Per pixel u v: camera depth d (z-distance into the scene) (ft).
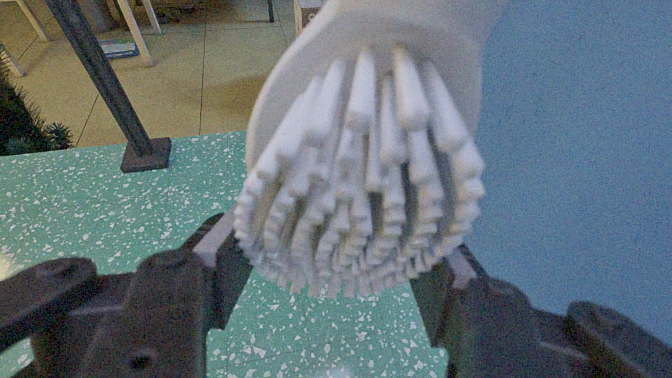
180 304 0.179
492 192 1.031
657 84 0.541
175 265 0.210
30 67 6.921
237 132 1.724
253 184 0.192
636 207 0.612
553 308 0.861
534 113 0.825
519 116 0.886
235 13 9.178
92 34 1.151
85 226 1.305
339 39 0.182
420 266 0.275
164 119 5.916
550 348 0.200
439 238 0.247
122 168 1.474
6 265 1.183
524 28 0.826
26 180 1.453
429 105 0.166
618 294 0.680
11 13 8.658
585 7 0.662
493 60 0.947
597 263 0.714
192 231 1.307
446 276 0.249
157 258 0.211
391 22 0.170
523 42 0.837
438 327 0.261
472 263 0.288
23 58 7.155
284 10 9.445
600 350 0.186
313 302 1.133
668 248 0.578
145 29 8.310
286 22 8.898
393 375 0.992
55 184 1.444
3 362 0.978
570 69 0.705
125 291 0.209
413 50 0.184
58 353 0.193
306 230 0.232
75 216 1.335
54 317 0.178
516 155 0.903
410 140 0.180
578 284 0.772
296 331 1.067
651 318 0.614
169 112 6.059
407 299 1.152
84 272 0.198
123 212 1.356
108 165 1.532
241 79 6.902
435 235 0.250
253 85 6.765
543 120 0.793
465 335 0.182
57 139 2.661
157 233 1.295
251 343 1.038
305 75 0.205
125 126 1.396
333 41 0.183
